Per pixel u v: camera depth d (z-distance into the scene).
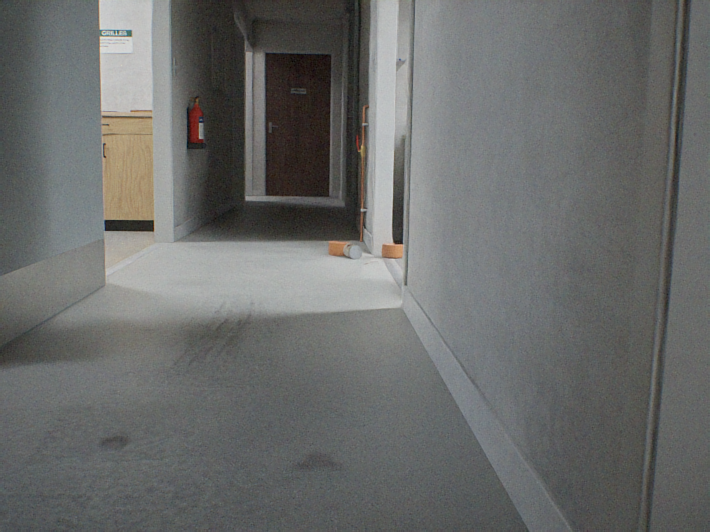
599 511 0.885
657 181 0.715
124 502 1.208
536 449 1.144
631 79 0.809
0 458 1.370
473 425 1.546
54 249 2.528
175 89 4.927
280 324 2.534
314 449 1.449
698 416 0.729
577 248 0.975
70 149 2.679
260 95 10.710
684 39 0.681
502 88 1.381
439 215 2.080
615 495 0.839
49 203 2.474
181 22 5.100
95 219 2.999
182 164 5.227
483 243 1.528
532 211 1.182
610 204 0.866
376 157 4.350
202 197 6.166
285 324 2.535
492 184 1.455
